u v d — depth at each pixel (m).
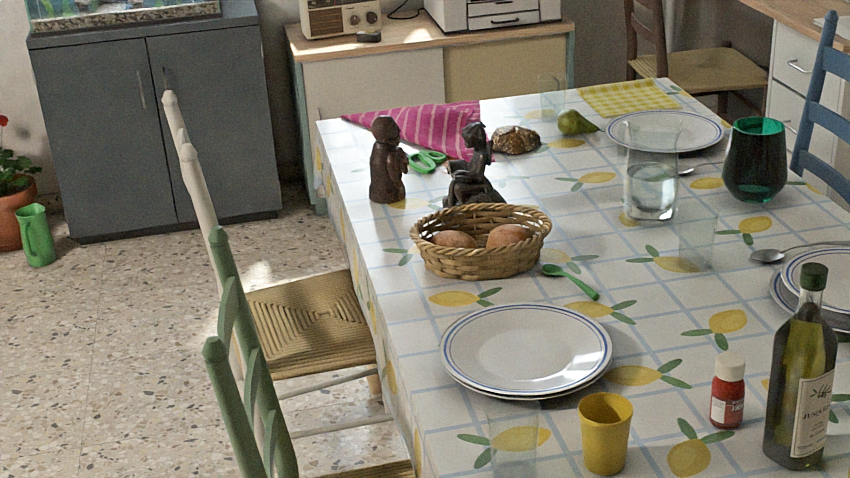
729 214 2.057
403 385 1.653
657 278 1.853
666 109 2.510
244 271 3.579
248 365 1.704
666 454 1.431
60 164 3.633
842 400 1.515
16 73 3.849
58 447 2.775
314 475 2.617
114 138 3.632
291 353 2.275
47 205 4.071
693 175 2.227
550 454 1.445
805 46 3.200
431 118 2.502
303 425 2.800
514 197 2.180
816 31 3.097
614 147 2.384
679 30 4.304
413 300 1.833
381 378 1.841
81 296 3.489
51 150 3.606
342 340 2.309
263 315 2.427
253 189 3.814
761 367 1.598
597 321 1.739
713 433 1.465
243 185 3.799
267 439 1.732
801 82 3.251
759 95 4.140
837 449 1.421
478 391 1.544
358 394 2.910
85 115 3.578
